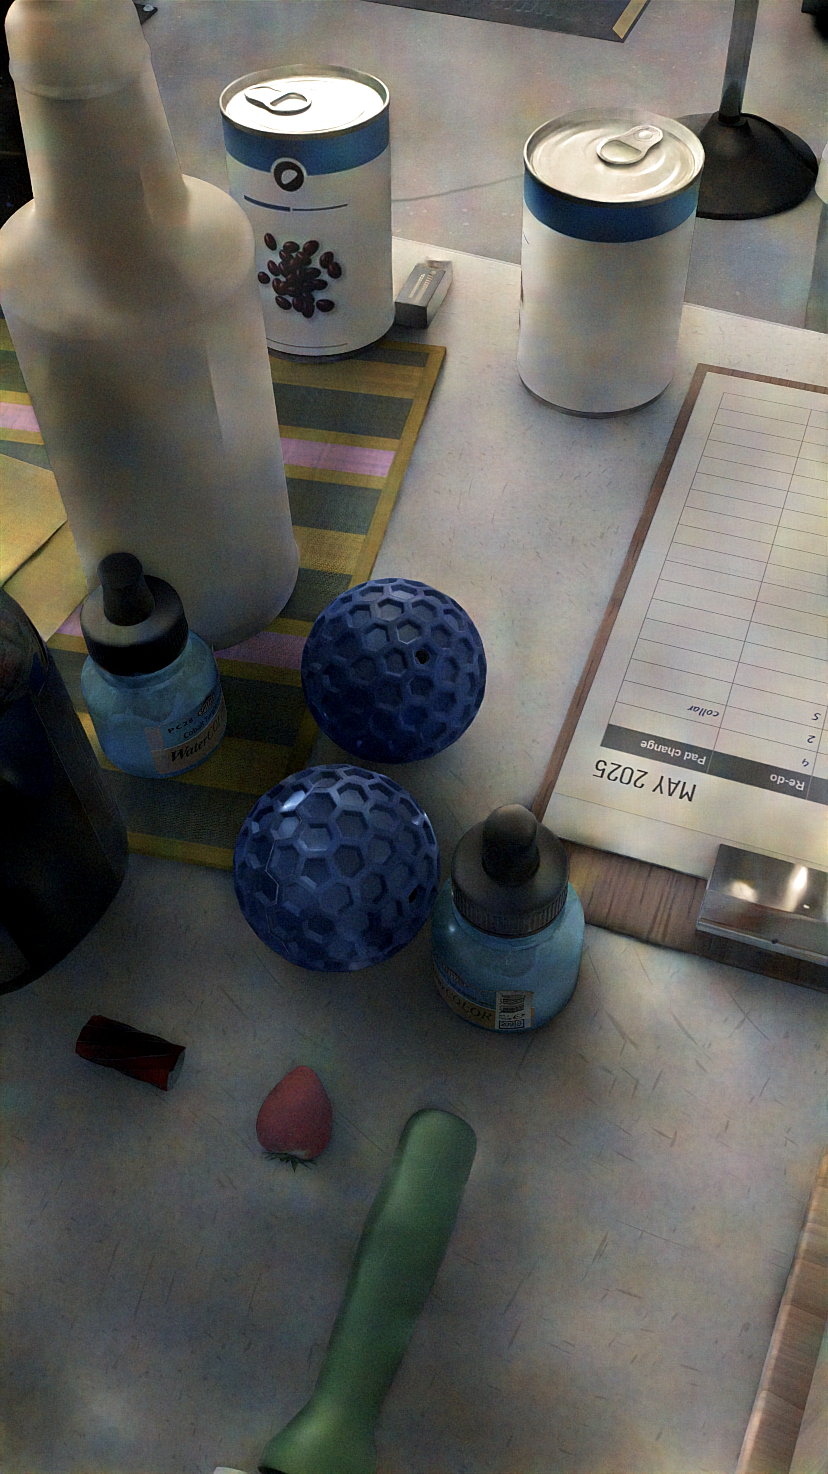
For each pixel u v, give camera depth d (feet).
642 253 1.911
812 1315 1.289
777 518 1.972
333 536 1.980
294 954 1.456
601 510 2.015
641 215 1.863
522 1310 1.338
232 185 2.066
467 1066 1.493
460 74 8.716
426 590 1.644
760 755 1.717
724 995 1.535
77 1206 1.413
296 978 1.565
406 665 1.580
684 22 9.040
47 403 1.527
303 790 1.466
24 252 1.437
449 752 1.754
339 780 1.462
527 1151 1.434
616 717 1.761
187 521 1.626
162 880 1.650
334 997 1.549
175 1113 1.471
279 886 1.418
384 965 1.571
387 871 1.420
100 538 1.669
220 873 1.654
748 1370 1.298
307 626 1.875
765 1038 1.502
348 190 2.015
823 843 1.635
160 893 1.639
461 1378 1.302
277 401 2.169
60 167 1.346
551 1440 1.267
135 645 1.562
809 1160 1.419
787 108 8.340
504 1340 1.321
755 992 1.536
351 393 2.175
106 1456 1.271
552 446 2.104
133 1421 1.288
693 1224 1.383
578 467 2.073
